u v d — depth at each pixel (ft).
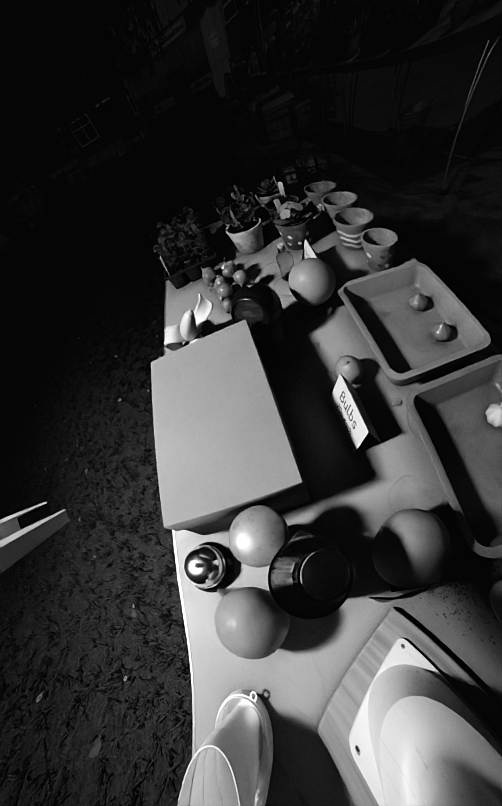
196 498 1.285
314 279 1.838
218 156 14.491
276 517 1.142
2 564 0.509
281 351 2.019
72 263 9.575
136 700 2.928
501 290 4.237
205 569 1.320
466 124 7.726
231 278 2.511
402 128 8.017
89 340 7.434
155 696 2.888
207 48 28.940
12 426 6.890
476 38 4.674
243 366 1.584
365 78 15.000
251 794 0.814
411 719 0.748
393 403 1.596
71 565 4.172
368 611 1.116
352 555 1.281
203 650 1.221
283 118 5.996
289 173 7.083
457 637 0.967
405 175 7.245
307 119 6.413
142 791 2.607
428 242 5.403
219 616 1.040
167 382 1.706
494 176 5.934
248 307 1.786
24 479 5.630
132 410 5.496
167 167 17.436
